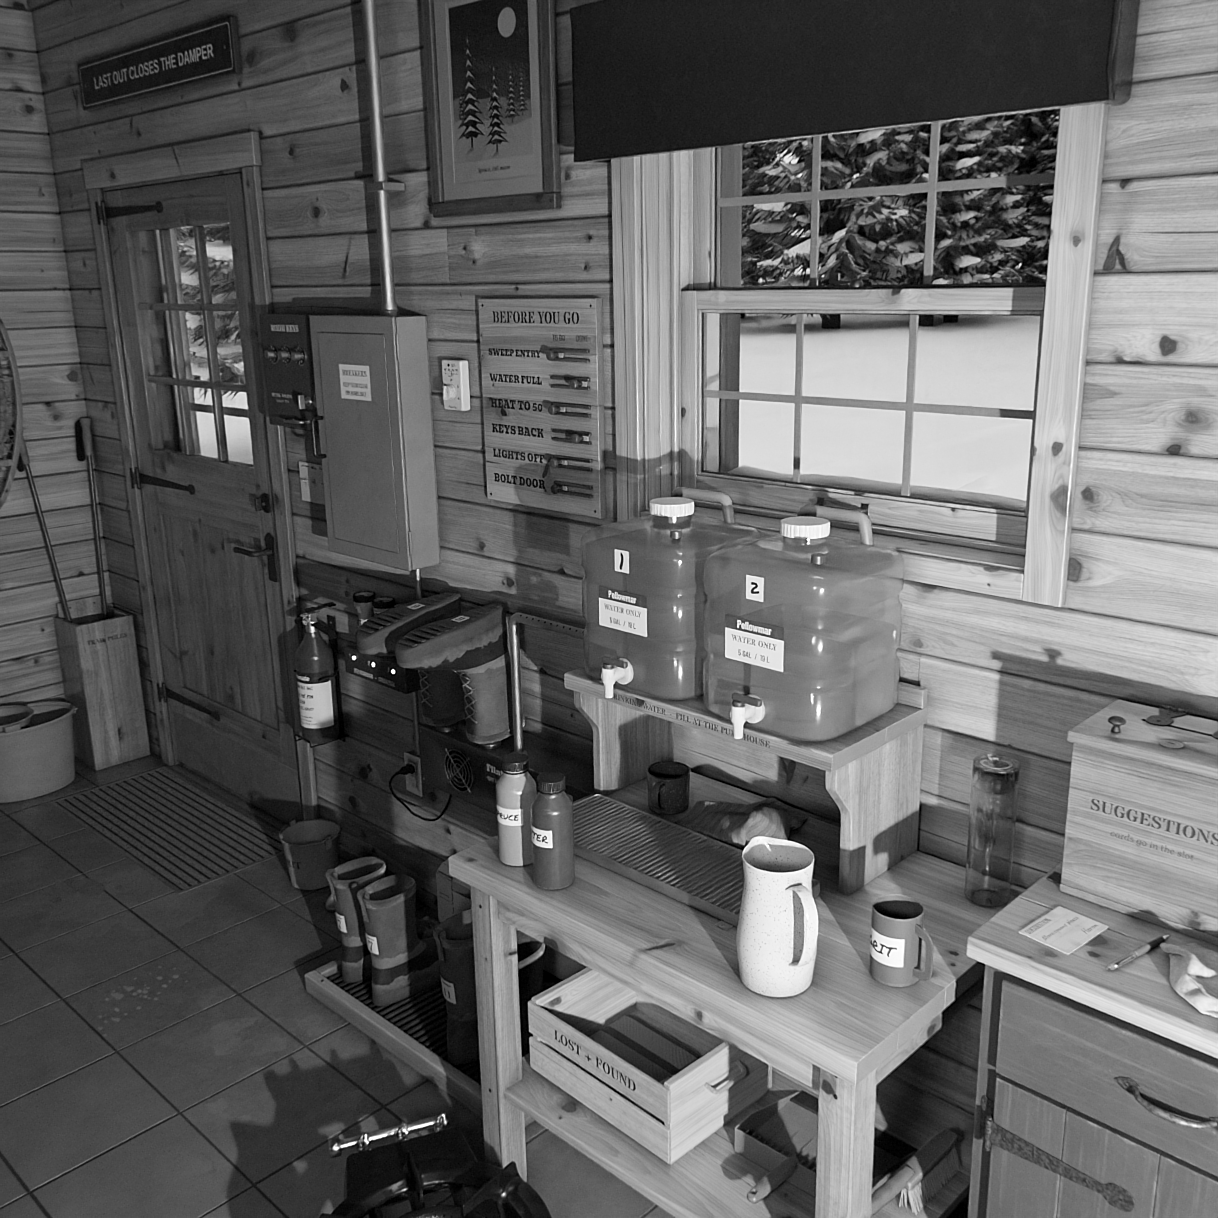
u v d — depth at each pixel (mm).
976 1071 2217
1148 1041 1487
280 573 3635
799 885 1691
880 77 1848
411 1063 2723
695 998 1789
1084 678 1911
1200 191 1652
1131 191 1714
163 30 3471
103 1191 2378
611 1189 2355
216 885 3573
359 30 2850
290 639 3638
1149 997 1488
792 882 1692
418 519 2977
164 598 4250
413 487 2949
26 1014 2963
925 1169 1983
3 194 4067
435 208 2754
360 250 3025
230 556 3860
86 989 3062
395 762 3400
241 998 3006
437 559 3042
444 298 2832
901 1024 1672
